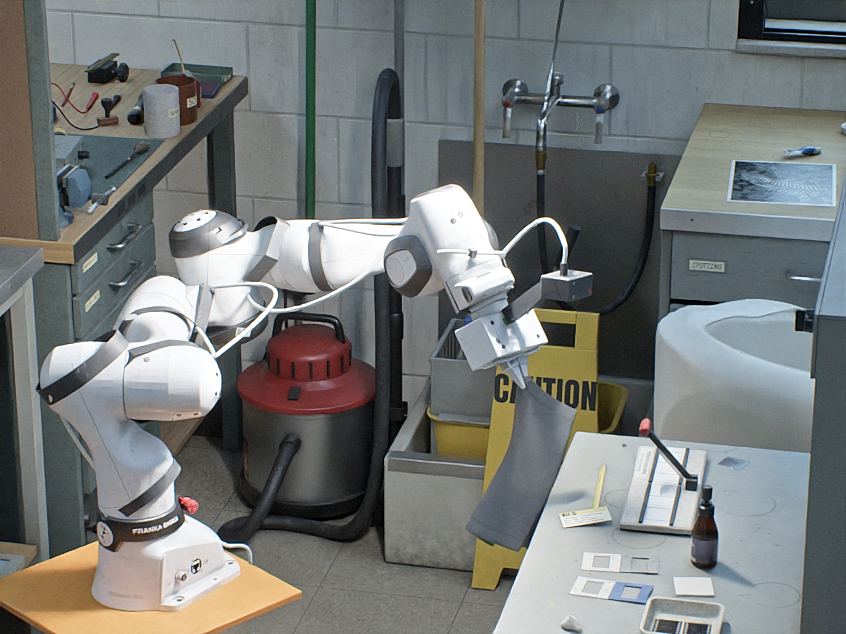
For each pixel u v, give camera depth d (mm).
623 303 5560
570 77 5398
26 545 4711
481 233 3514
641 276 5526
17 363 4576
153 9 5557
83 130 5176
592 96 5403
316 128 5575
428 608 5139
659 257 5500
